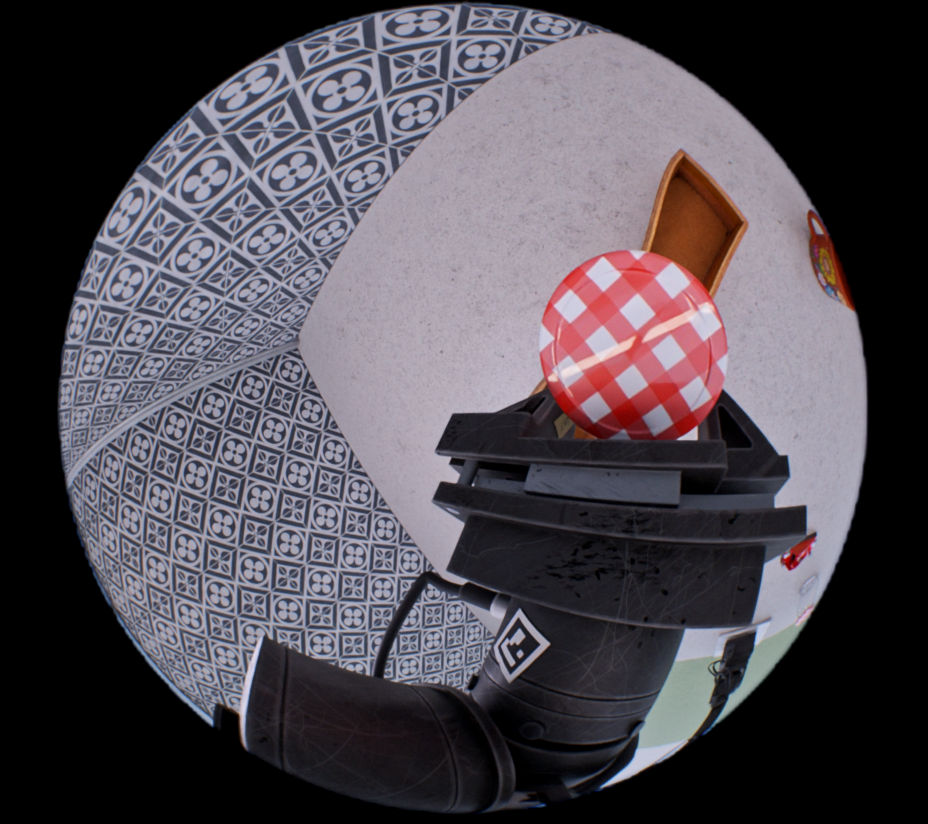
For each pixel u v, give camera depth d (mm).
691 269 203
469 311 393
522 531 67
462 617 808
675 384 74
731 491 61
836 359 99
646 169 186
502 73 187
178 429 449
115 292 130
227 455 531
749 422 62
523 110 214
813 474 156
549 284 315
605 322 82
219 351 491
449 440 96
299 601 523
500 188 288
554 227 279
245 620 405
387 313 484
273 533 551
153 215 113
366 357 568
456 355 438
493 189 293
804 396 158
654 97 115
